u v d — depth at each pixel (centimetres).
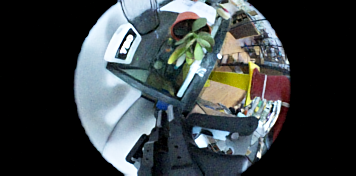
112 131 18.0
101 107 11.8
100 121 8.1
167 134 6.1
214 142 42.7
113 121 23.1
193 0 8.2
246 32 60.1
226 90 137.8
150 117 67.1
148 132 44.8
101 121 9.1
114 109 25.8
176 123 5.5
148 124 54.9
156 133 5.1
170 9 10.1
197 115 5.4
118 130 24.2
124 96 39.7
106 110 16.2
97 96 9.2
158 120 7.3
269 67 19.4
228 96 144.0
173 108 9.3
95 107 6.8
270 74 23.1
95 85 7.6
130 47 9.9
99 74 9.1
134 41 10.1
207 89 125.4
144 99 96.4
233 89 143.7
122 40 6.1
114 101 25.4
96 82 8.1
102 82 12.1
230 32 104.6
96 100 8.3
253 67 19.9
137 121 49.3
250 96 22.5
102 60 8.5
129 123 40.1
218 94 134.3
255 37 120.6
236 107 134.9
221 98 139.2
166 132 6.3
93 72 5.2
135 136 31.8
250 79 20.3
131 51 11.2
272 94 7.4
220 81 53.7
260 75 16.8
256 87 19.0
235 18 72.7
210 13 12.0
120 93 32.0
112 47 5.0
